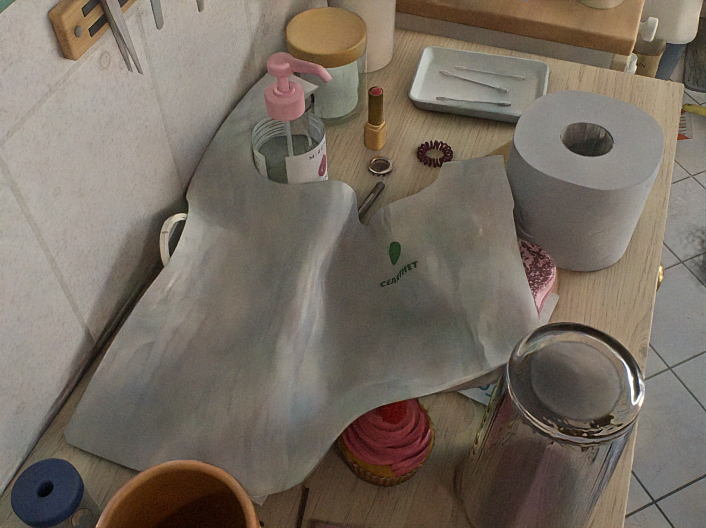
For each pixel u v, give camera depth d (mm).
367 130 707
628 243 633
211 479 432
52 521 439
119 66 510
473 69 789
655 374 1479
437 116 752
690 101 2008
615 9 834
